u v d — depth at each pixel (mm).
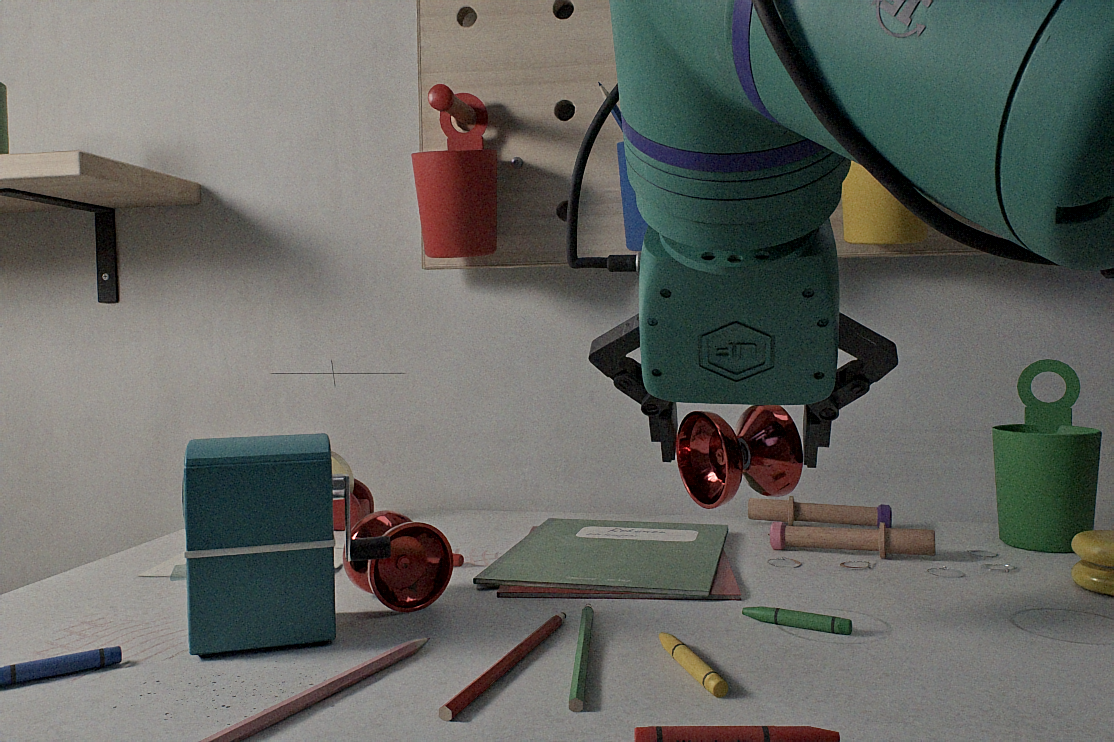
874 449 874
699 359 468
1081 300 834
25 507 1058
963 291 853
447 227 826
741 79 308
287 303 984
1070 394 771
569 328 926
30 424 1052
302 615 525
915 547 699
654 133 368
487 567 673
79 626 574
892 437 870
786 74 284
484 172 826
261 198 985
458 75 893
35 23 1028
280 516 519
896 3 243
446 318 950
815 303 432
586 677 477
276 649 526
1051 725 412
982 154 234
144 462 1026
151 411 1021
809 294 429
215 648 511
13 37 1034
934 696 446
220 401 1004
